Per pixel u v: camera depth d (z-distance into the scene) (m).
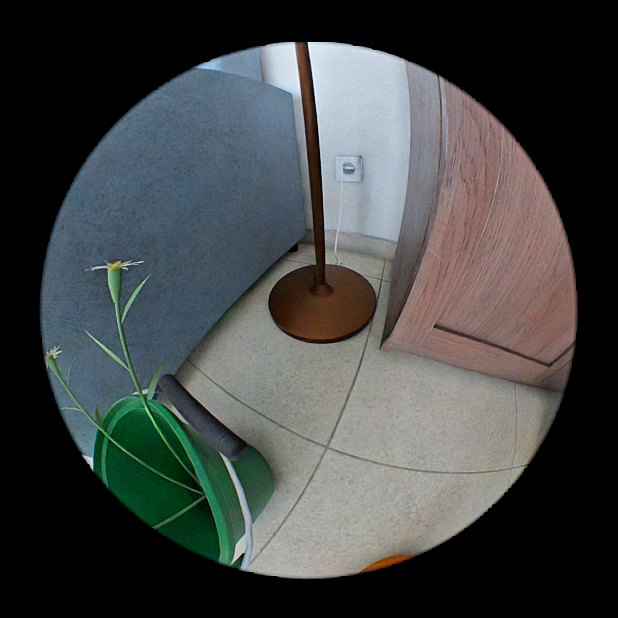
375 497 0.137
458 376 0.247
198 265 0.265
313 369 0.308
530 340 0.106
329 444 0.212
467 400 0.208
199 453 0.070
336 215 0.530
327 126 0.303
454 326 0.184
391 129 0.245
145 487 0.058
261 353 0.340
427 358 0.289
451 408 0.209
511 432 0.113
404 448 0.186
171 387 0.106
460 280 0.135
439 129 0.059
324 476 0.175
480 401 0.195
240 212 0.310
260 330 0.382
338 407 0.254
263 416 0.251
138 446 0.089
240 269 0.372
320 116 0.281
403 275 0.251
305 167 0.436
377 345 0.329
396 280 0.338
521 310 0.102
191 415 0.091
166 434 0.130
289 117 0.277
